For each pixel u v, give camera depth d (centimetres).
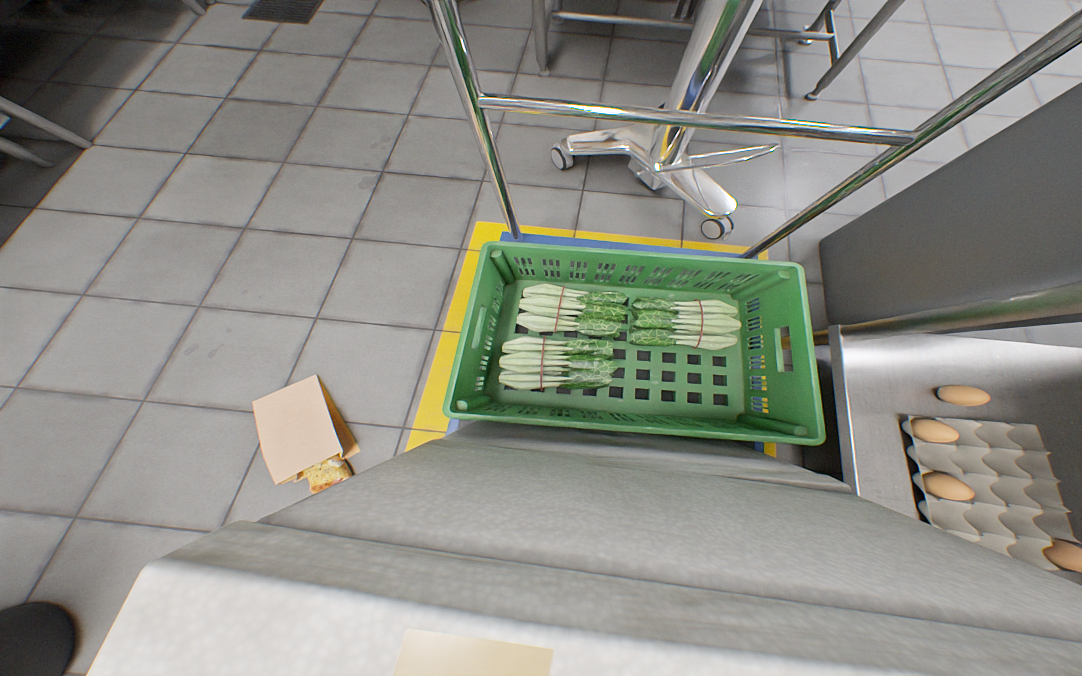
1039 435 46.0
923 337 53.4
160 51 103.6
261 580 10.3
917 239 58.4
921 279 56.5
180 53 103.5
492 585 11.4
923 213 58.0
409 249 81.8
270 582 10.2
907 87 104.9
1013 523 43.5
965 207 51.5
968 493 40.5
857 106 101.6
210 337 73.4
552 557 13.6
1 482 63.1
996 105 102.9
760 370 50.0
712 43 50.8
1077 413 49.8
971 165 51.6
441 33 25.8
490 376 54.2
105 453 65.2
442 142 93.5
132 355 71.7
